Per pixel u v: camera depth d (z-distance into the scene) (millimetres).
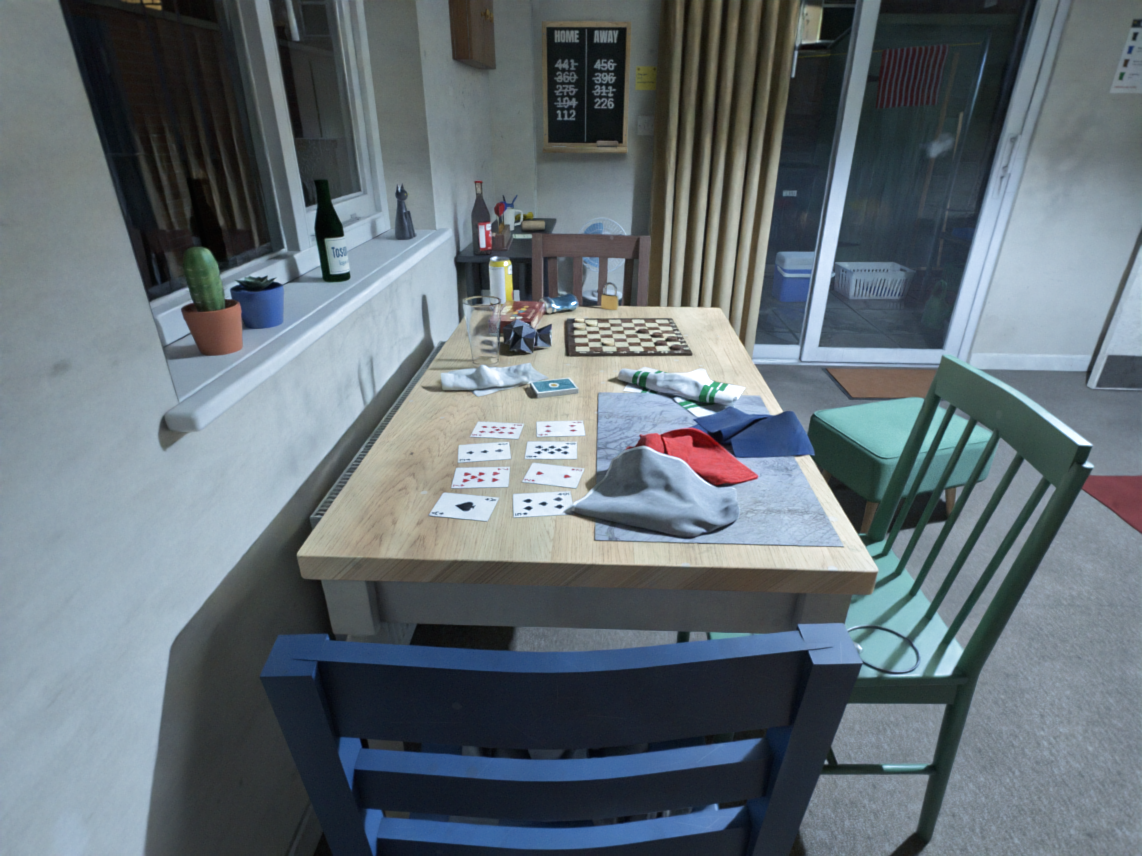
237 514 959
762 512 923
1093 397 3258
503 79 2947
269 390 1044
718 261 3387
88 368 673
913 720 1498
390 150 1970
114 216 704
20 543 598
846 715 1509
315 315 1172
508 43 2883
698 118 3083
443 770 498
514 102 2988
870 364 3661
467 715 440
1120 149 3111
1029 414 984
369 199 1939
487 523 896
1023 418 999
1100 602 1869
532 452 1085
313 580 1222
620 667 422
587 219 3345
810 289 3547
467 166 2524
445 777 495
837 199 3289
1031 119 3085
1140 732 1472
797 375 3509
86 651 678
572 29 2959
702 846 574
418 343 1896
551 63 3023
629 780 497
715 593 882
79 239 658
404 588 897
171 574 812
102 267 689
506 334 1590
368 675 429
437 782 499
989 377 1096
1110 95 3011
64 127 636
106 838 712
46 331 621
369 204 1940
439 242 1942
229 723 949
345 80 1783
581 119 3125
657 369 1450
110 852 718
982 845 1240
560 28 2959
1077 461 881
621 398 1295
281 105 1356
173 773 824
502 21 2846
